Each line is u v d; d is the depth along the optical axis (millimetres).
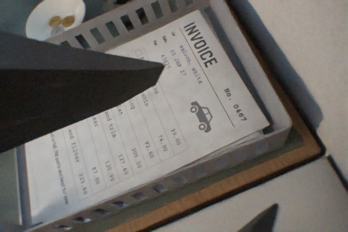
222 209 374
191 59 456
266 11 384
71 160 431
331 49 273
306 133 391
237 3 487
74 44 491
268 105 389
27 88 87
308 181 366
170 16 501
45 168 435
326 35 271
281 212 358
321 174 366
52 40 473
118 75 103
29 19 565
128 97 117
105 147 427
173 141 408
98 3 574
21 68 81
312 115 382
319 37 284
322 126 366
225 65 438
